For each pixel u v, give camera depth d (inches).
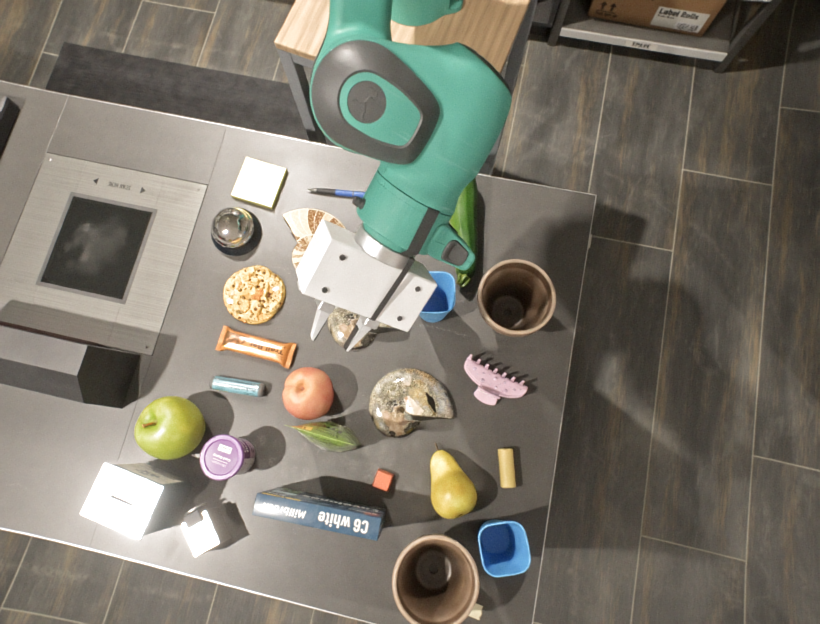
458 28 40.50
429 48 19.13
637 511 66.50
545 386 34.57
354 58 17.87
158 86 82.77
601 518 66.45
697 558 65.06
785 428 68.16
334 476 33.74
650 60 80.99
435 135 19.41
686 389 69.69
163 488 29.81
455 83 18.90
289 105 81.26
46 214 38.61
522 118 79.53
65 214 38.54
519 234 37.04
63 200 38.82
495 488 33.24
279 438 34.40
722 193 75.71
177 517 33.20
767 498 66.35
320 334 35.88
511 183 37.94
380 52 18.04
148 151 39.50
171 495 31.24
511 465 32.73
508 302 35.66
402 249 21.57
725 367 70.16
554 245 36.76
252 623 65.09
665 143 77.78
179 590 66.23
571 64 81.31
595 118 79.10
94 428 34.97
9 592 66.96
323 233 21.60
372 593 32.13
